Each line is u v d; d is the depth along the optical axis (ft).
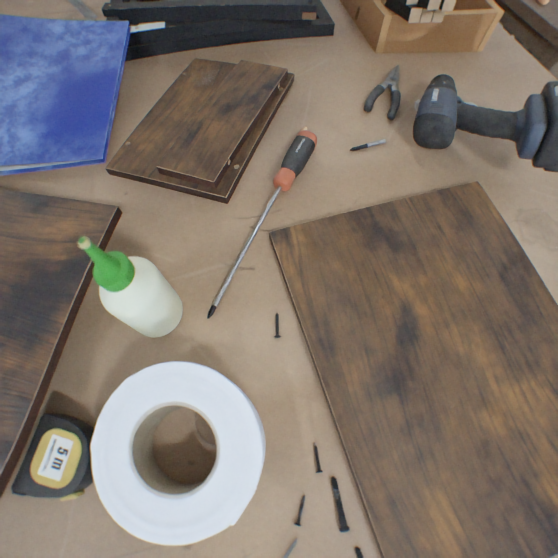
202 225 1.337
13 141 1.421
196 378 0.915
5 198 1.200
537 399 1.003
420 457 0.935
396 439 0.960
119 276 0.812
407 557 0.817
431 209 1.330
